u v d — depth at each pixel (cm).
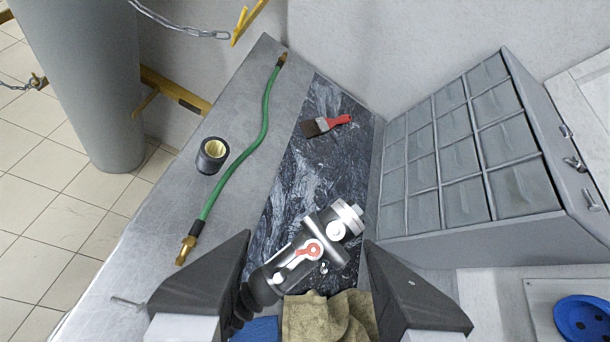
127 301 26.4
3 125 93.4
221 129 41.2
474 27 48.7
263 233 37.6
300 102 54.0
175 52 72.9
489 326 42.5
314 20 55.3
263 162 42.9
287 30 58.8
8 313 76.9
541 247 33.1
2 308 76.7
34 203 89.5
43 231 87.9
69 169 98.6
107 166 96.8
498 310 42.5
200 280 9.6
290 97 53.0
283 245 38.6
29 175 91.8
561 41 47.0
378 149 62.4
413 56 56.4
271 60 54.4
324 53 61.2
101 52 50.5
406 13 49.6
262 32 60.8
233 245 12.4
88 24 44.4
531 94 39.3
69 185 96.7
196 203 34.5
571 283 32.3
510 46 49.9
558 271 38.4
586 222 26.4
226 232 35.1
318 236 12.2
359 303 38.0
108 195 101.9
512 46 49.8
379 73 62.0
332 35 57.0
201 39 66.9
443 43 52.5
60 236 89.7
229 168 38.1
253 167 41.5
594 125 41.6
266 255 36.6
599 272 34.8
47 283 83.6
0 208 84.7
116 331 25.5
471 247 38.6
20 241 84.1
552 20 44.8
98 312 25.3
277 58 55.8
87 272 89.7
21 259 82.7
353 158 55.6
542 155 31.4
